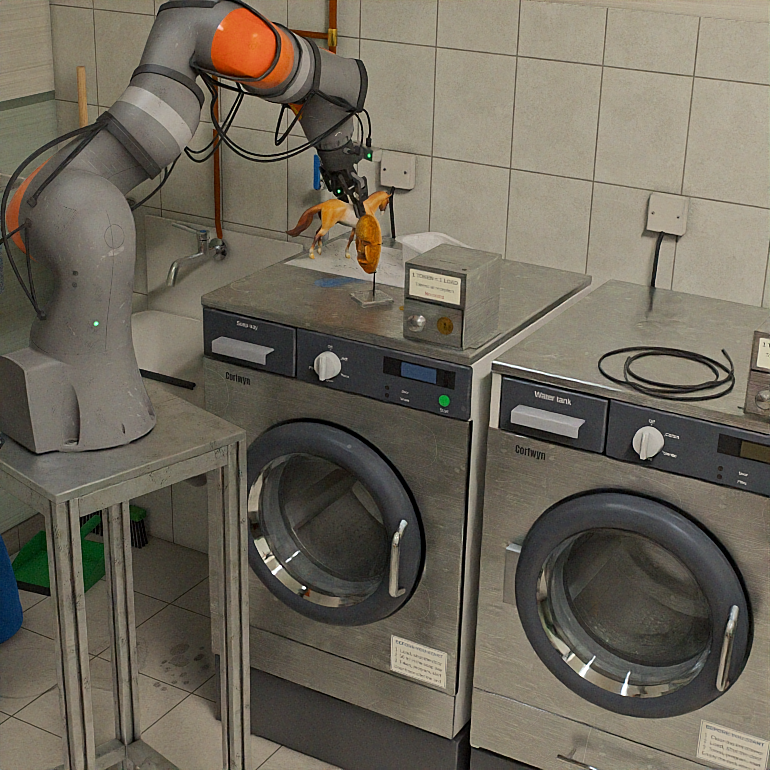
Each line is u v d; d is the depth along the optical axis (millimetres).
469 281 2553
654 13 2860
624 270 3077
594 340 2668
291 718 3148
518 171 3129
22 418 2301
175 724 3259
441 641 2831
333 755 3119
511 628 2732
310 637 3010
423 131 3218
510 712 2798
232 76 2371
